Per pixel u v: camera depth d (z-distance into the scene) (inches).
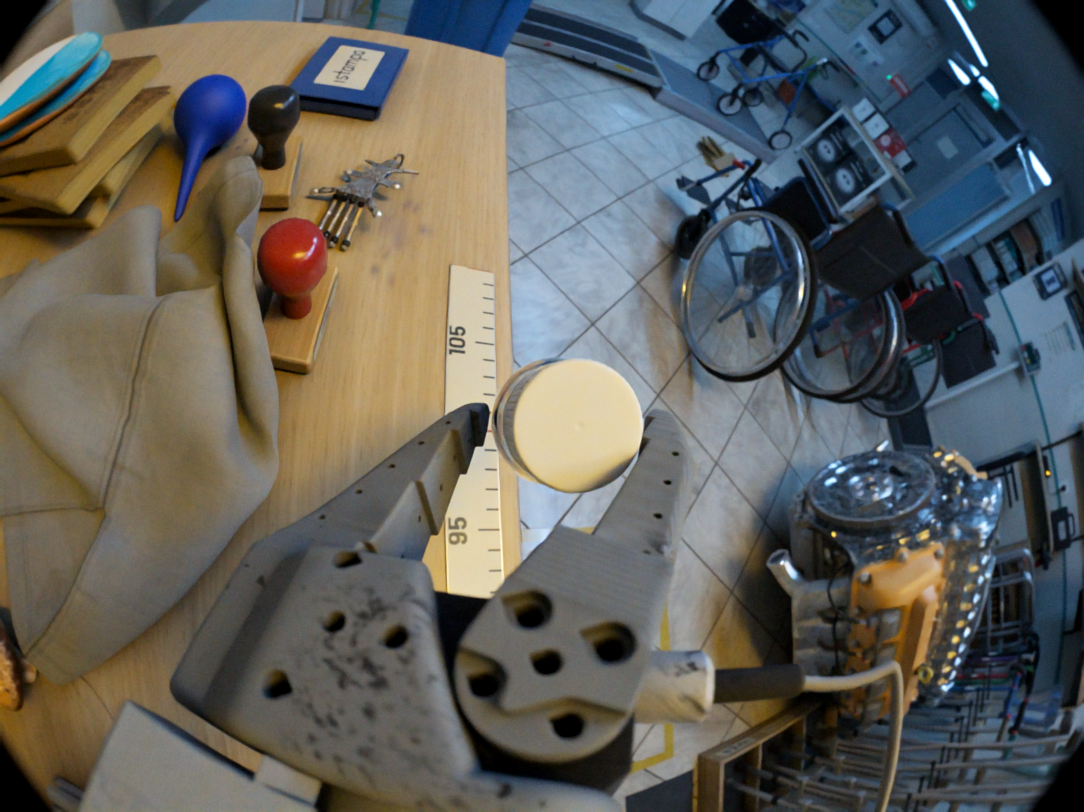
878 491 43.11
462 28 54.36
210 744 4.66
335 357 8.20
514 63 74.79
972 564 29.02
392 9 68.24
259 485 6.38
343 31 11.75
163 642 5.02
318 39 11.12
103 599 4.08
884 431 86.51
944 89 188.88
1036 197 86.66
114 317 4.91
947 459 40.81
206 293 5.55
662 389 58.10
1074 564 47.14
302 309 7.31
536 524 44.60
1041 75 38.45
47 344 4.42
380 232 9.55
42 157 3.85
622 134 78.93
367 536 2.86
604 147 74.05
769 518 59.04
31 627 3.20
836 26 121.17
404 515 3.29
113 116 5.23
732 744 42.20
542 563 2.11
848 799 25.84
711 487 56.05
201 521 5.62
